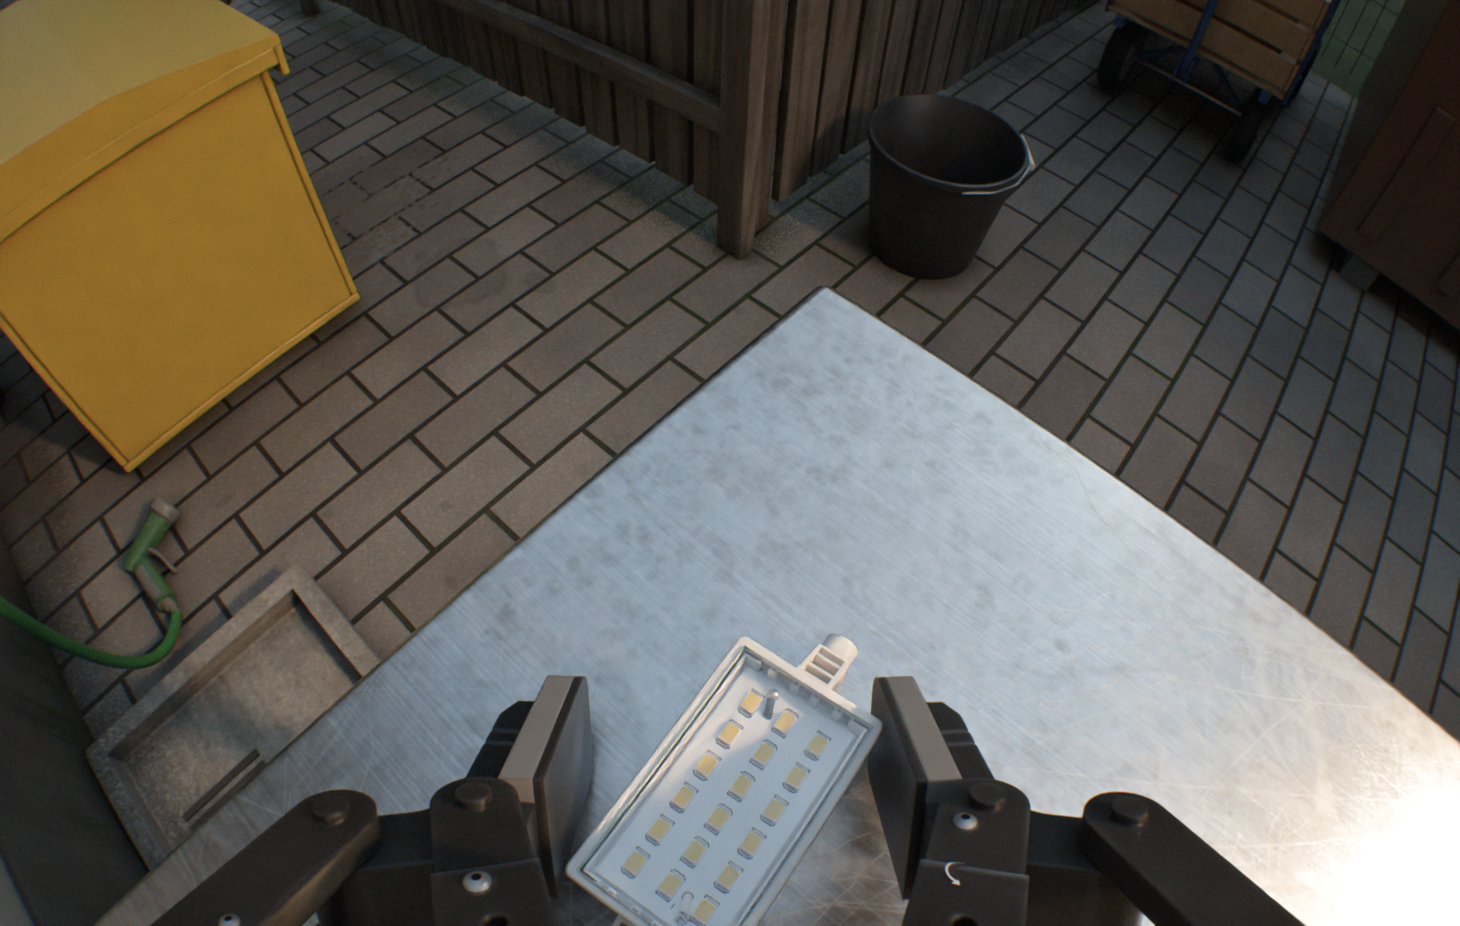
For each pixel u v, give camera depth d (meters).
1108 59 1.810
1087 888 0.090
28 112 0.780
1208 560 0.175
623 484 0.183
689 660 0.160
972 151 1.446
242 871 0.079
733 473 0.185
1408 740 0.148
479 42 1.650
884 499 0.183
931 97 1.397
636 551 0.174
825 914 0.133
